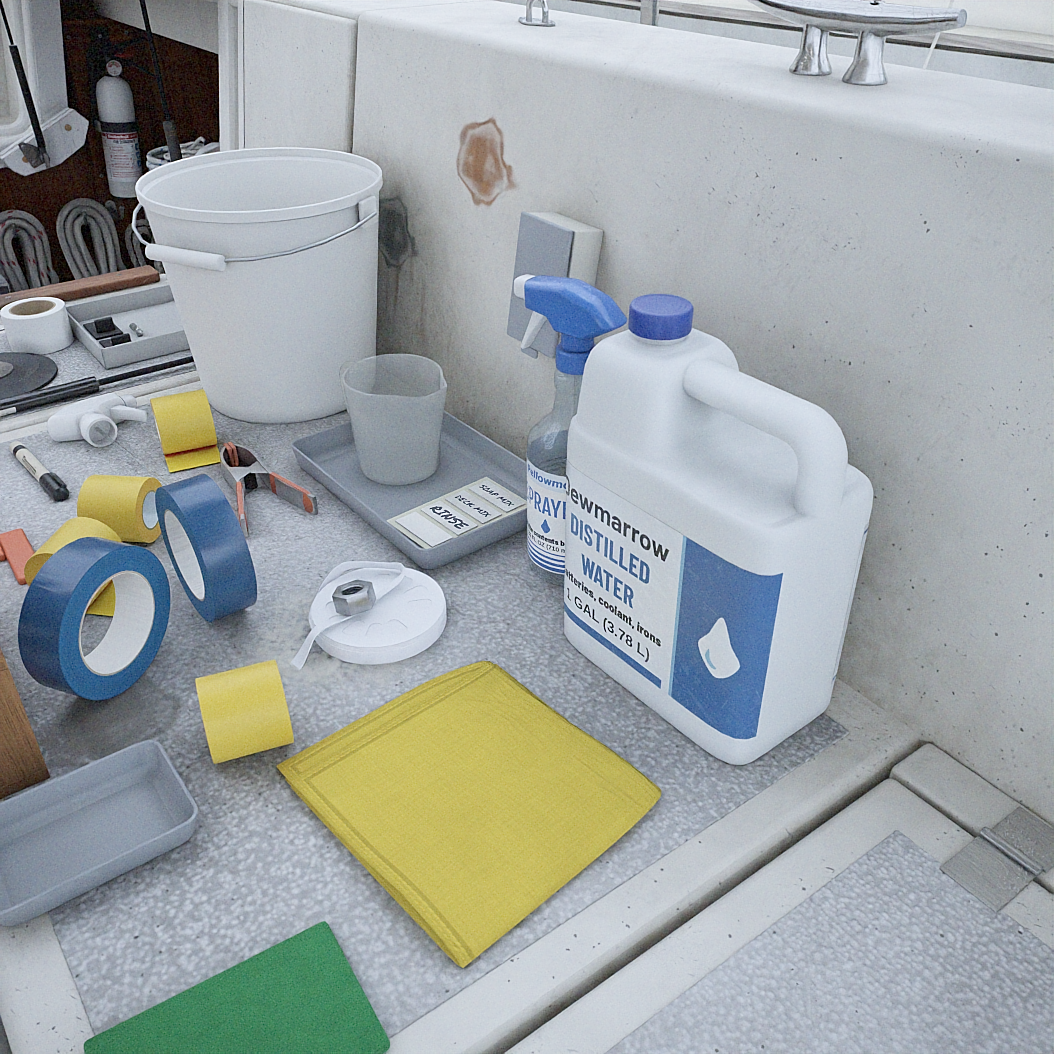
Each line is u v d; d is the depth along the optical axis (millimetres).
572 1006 563
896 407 701
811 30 793
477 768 695
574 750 707
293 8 1273
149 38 1500
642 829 663
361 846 641
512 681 776
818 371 747
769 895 621
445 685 771
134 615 793
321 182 1203
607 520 713
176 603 868
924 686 726
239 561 790
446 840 639
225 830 664
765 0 819
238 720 682
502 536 941
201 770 708
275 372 1101
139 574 763
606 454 690
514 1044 562
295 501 994
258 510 992
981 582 675
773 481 649
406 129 1127
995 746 690
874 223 688
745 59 870
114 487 912
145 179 1092
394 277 1209
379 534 956
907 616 726
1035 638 652
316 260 1040
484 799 669
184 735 736
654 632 716
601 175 892
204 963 583
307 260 1035
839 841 655
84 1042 538
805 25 796
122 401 1142
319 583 891
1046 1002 561
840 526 637
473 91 1016
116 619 797
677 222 831
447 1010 561
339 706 761
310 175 1203
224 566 784
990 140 621
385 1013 558
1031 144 606
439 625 824
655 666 729
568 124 913
